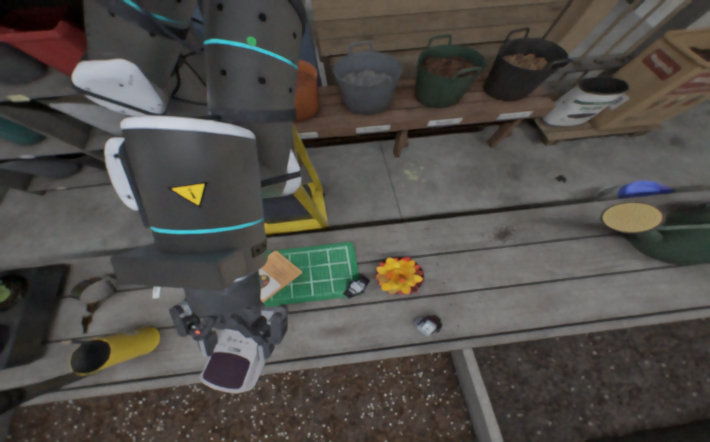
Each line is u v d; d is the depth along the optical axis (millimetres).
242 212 215
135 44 333
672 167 1729
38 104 1107
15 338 482
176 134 169
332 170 1761
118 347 445
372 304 558
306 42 1235
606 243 611
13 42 764
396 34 1245
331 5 1078
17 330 488
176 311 276
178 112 533
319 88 1433
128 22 305
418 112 1338
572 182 1689
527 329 534
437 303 557
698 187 1657
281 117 295
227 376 290
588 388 540
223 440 529
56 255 1518
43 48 794
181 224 192
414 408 548
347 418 544
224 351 309
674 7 2274
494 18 1221
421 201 1643
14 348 478
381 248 614
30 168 1454
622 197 1369
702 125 1890
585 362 559
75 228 1595
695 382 542
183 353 521
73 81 380
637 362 560
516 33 1317
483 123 1655
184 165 177
